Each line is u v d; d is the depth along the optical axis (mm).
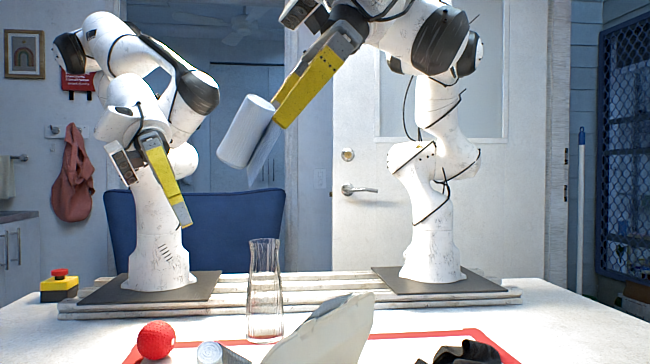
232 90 4064
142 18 3768
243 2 2429
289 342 396
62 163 2211
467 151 1153
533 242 1794
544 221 1796
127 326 963
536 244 1796
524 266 1794
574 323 987
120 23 999
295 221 2414
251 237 2091
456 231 1767
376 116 1725
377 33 546
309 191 2437
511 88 1771
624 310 2822
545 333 926
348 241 1731
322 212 2449
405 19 601
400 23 605
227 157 493
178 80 852
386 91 2049
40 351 829
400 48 624
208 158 4056
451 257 1182
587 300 1163
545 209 1843
